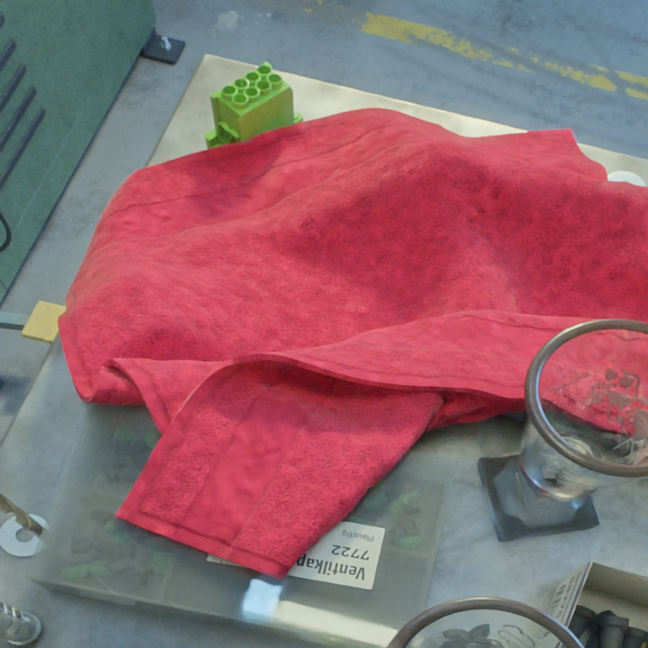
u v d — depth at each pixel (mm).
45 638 427
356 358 419
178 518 402
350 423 423
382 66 1657
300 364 407
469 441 472
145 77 1621
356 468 404
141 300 431
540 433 322
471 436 473
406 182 458
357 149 487
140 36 1581
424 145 456
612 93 1663
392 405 423
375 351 426
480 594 445
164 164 512
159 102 1604
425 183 454
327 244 484
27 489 451
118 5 1466
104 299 431
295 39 1668
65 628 429
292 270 487
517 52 1684
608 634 403
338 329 476
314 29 1678
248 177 512
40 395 468
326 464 407
